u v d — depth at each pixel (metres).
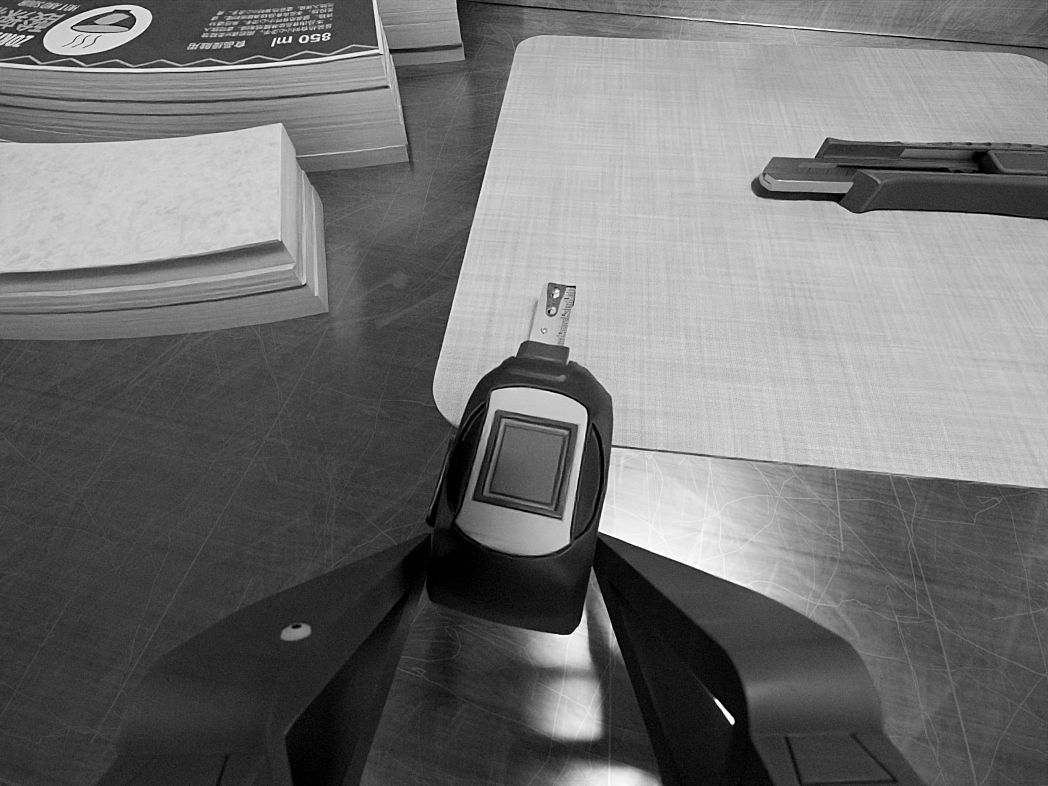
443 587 0.112
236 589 0.165
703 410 0.195
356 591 0.089
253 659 0.064
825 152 0.257
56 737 0.144
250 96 0.245
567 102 0.314
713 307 0.223
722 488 0.181
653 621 0.092
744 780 0.062
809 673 0.063
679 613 0.080
